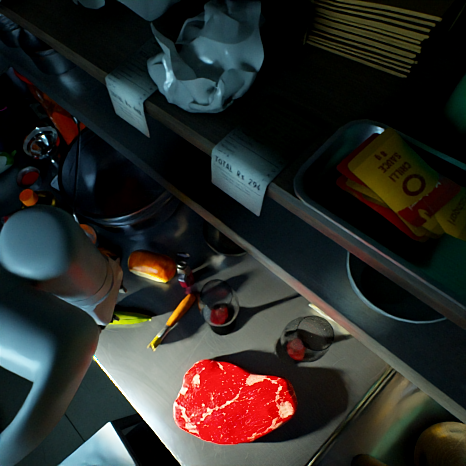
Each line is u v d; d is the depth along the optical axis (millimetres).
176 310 715
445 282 208
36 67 498
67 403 257
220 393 643
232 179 285
